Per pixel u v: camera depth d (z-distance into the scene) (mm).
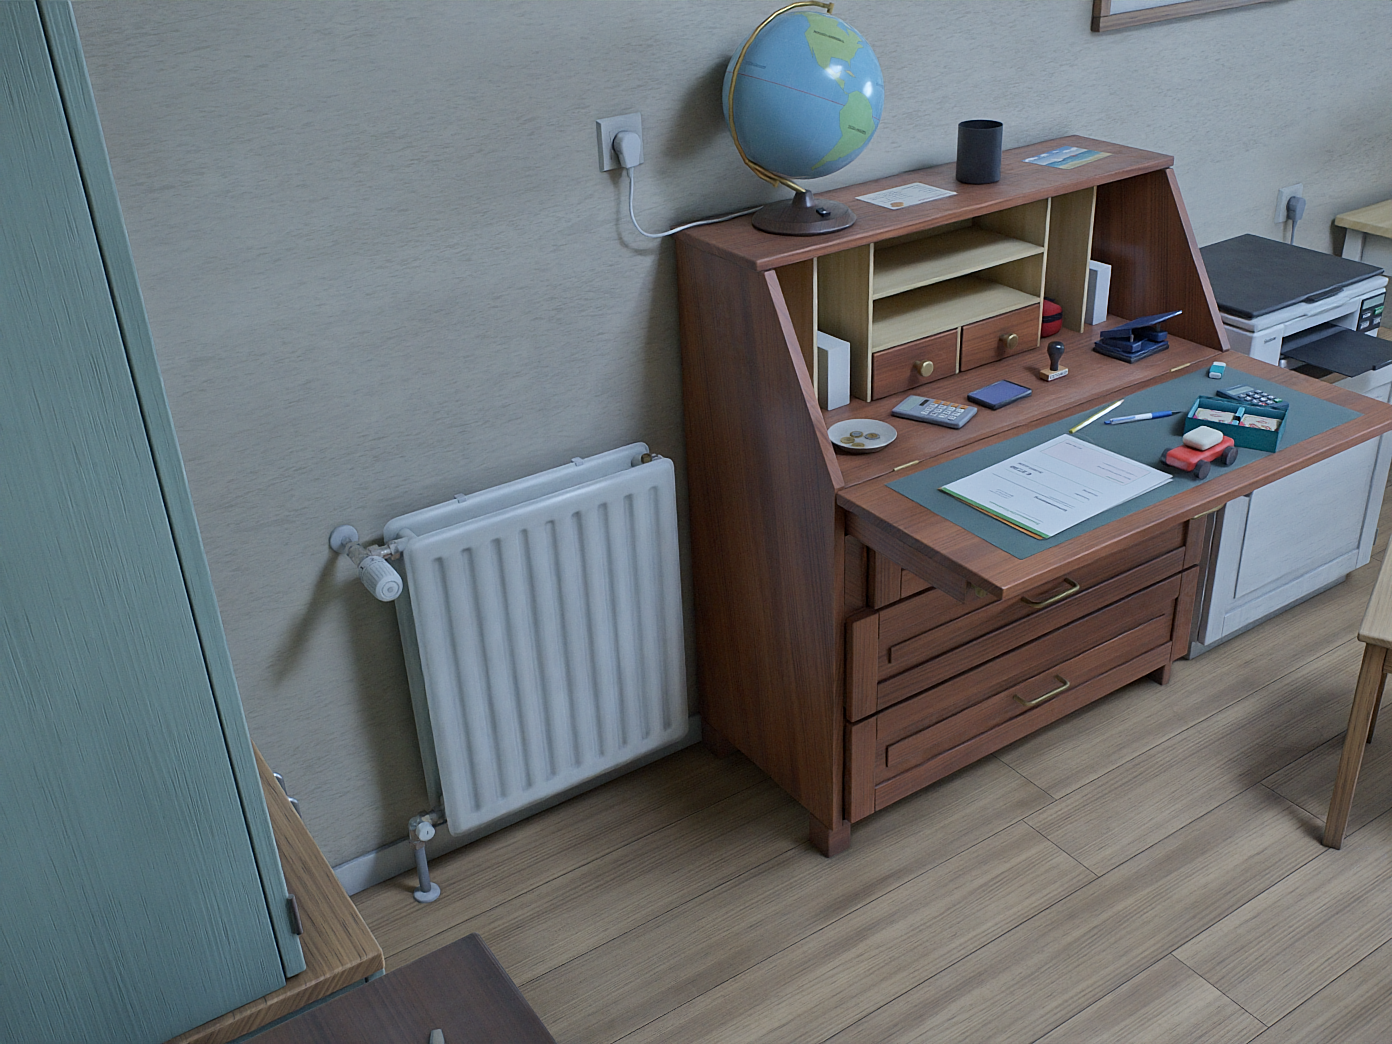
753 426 2287
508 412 2289
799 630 2355
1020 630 2514
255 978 1236
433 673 2234
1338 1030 2118
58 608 1010
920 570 2054
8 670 1007
